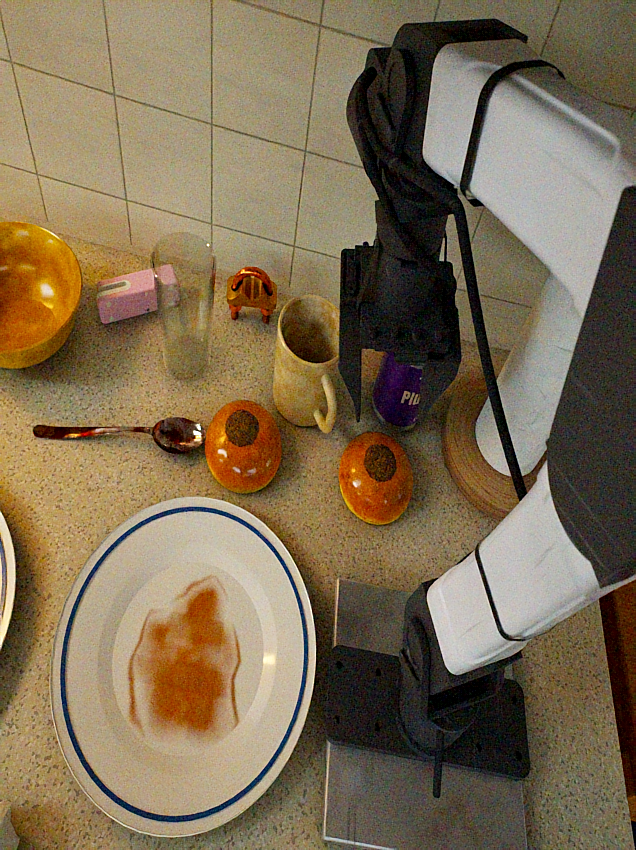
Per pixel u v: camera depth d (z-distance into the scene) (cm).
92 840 53.2
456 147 38.0
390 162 42.7
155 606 61.9
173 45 64.0
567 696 65.5
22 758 55.0
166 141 71.2
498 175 35.0
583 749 63.4
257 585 63.9
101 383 72.7
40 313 74.7
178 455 70.2
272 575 64.2
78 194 77.7
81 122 71.1
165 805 53.6
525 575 37.4
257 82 65.4
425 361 55.3
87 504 65.9
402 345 54.5
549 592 35.3
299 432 74.3
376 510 68.6
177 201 76.4
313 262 80.1
